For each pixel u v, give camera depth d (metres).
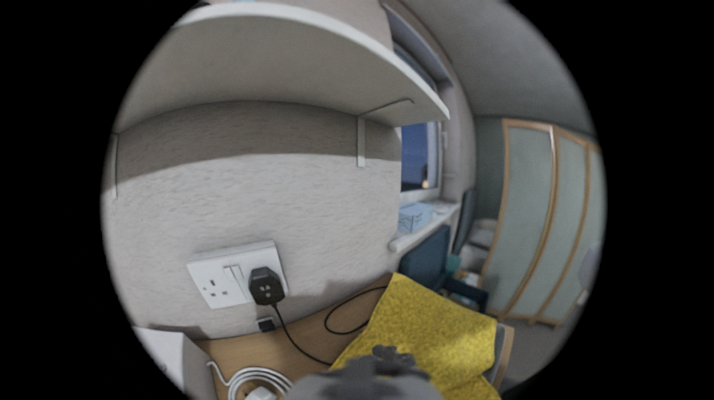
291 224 0.218
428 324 0.216
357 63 0.098
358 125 0.257
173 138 0.072
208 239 0.133
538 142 0.328
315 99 0.176
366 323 0.244
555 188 0.266
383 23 0.226
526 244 0.481
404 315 0.239
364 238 0.329
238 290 0.140
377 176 0.319
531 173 0.431
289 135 0.189
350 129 0.253
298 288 0.241
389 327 0.217
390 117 0.251
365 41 0.071
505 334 0.091
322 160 0.232
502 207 0.651
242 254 0.147
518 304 0.433
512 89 0.540
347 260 0.309
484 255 0.912
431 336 0.171
